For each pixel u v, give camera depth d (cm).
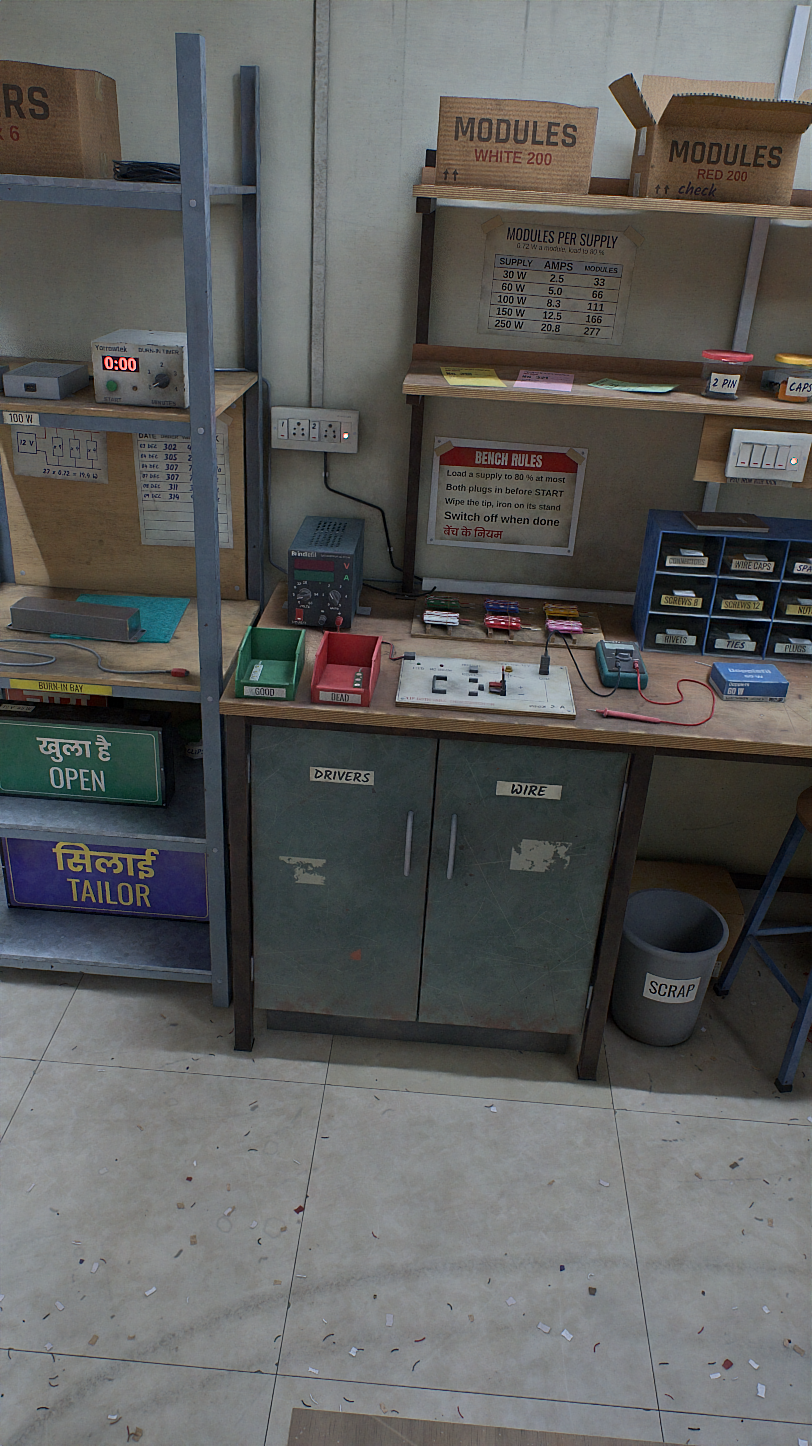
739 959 244.3
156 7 195.3
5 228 213.9
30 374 184.6
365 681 195.4
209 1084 217.8
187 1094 215.1
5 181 164.7
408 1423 84.2
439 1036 230.5
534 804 196.8
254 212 207.8
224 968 232.9
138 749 220.9
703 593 218.0
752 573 210.7
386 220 209.0
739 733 185.3
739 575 209.2
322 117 200.8
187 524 236.3
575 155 171.6
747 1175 204.6
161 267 215.5
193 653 215.8
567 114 169.2
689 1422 162.8
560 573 239.6
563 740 188.7
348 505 235.4
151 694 203.7
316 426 223.8
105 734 219.8
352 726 190.0
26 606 219.4
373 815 200.1
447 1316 175.9
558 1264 185.5
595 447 226.4
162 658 212.8
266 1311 175.0
